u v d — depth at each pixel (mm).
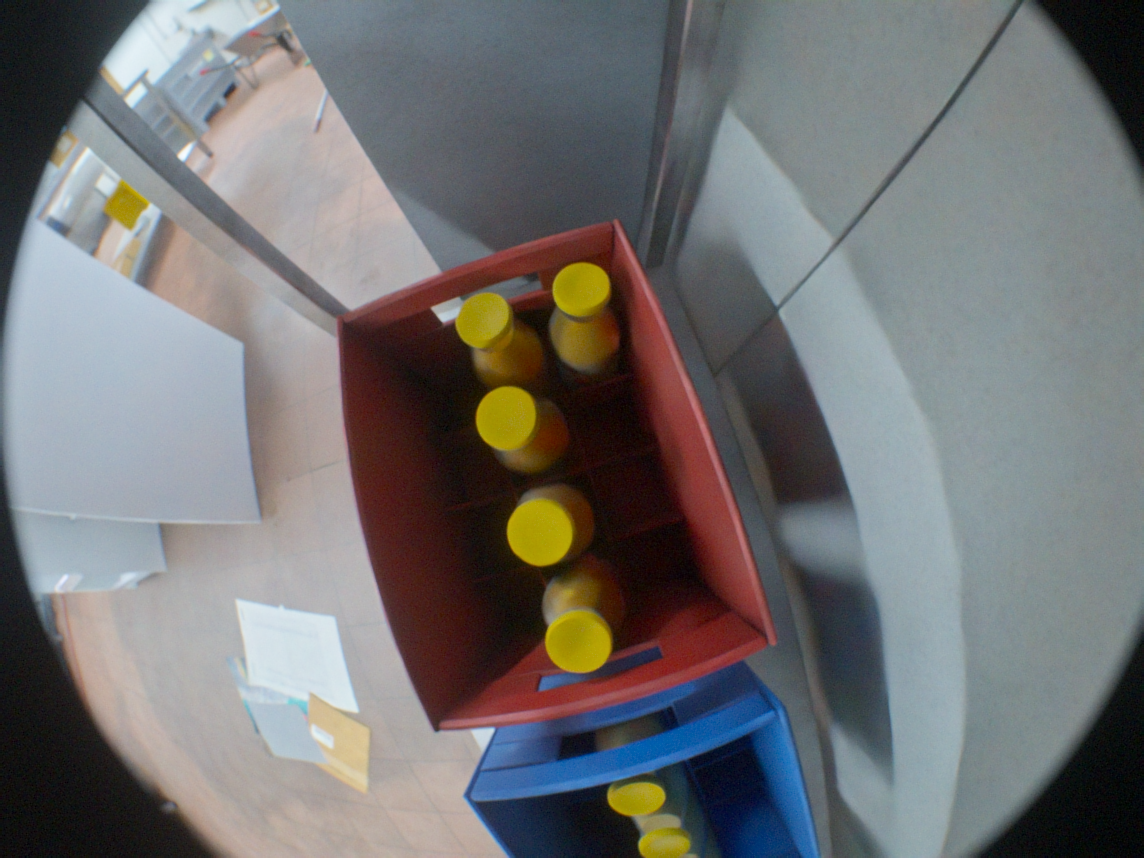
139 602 575
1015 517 137
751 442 585
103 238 1352
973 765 109
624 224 716
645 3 270
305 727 541
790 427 450
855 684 354
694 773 335
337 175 1006
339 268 883
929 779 160
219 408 671
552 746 250
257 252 280
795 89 219
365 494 264
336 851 383
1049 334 100
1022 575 125
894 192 184
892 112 148
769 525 589
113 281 326
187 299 911
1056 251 80
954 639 187
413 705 593
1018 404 132
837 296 293
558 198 590
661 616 354
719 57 281
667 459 417
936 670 203
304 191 999
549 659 317
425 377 486
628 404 550
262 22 997
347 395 280
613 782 210
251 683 547
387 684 605
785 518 523
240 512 634
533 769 217
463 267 303
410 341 384
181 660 541
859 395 302
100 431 274
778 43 201
